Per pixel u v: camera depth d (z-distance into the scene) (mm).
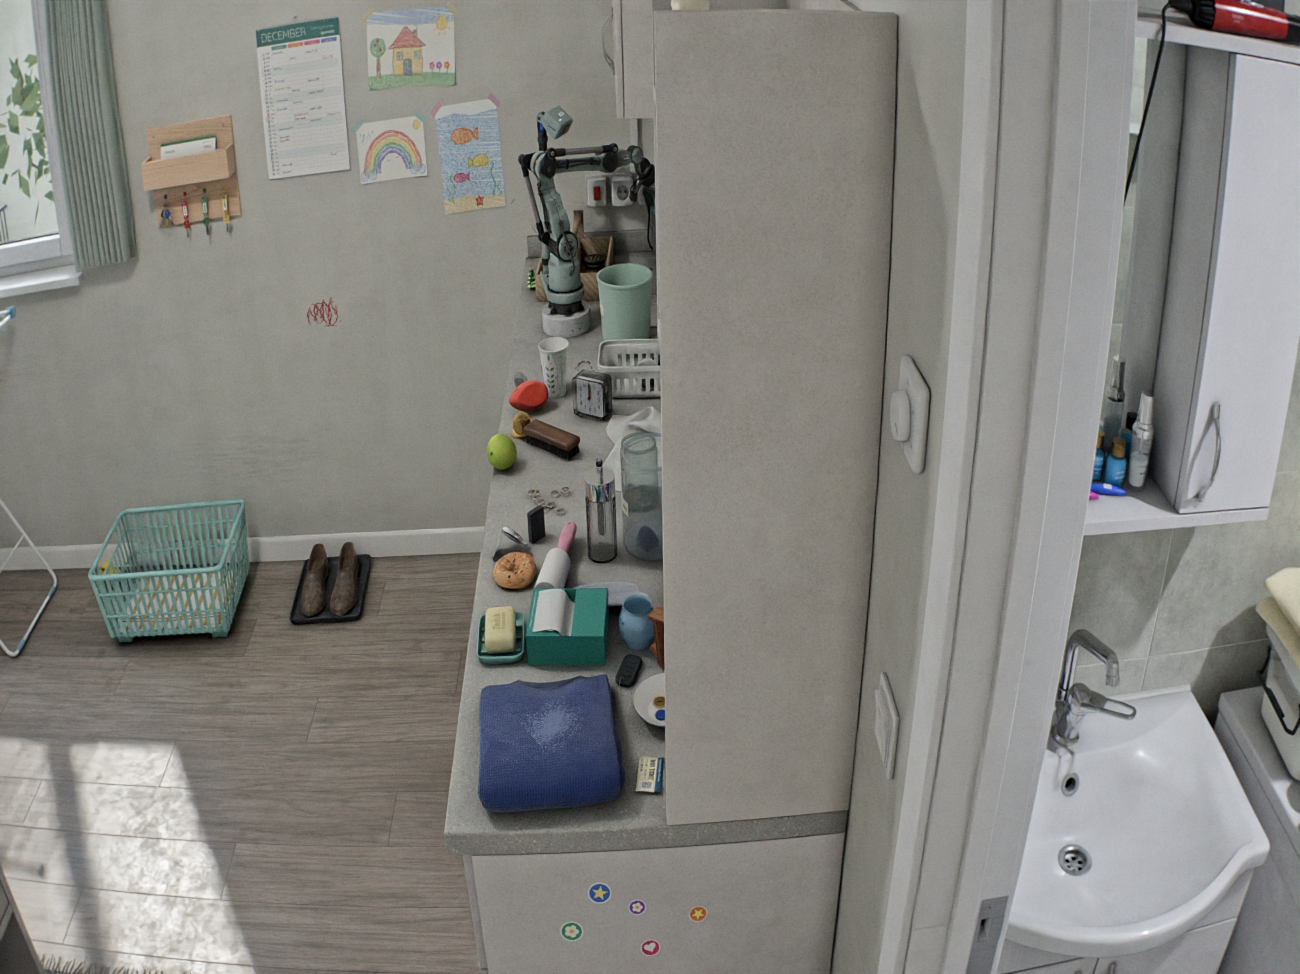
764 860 1638
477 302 3647
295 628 3653
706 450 1363
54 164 3420
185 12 3191
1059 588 1044
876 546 1413
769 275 1277
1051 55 836
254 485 3877
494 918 1668
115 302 3567
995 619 1054
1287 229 1346
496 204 3515
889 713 1321
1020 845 1189
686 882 1649
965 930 1216
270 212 3483
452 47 3306
